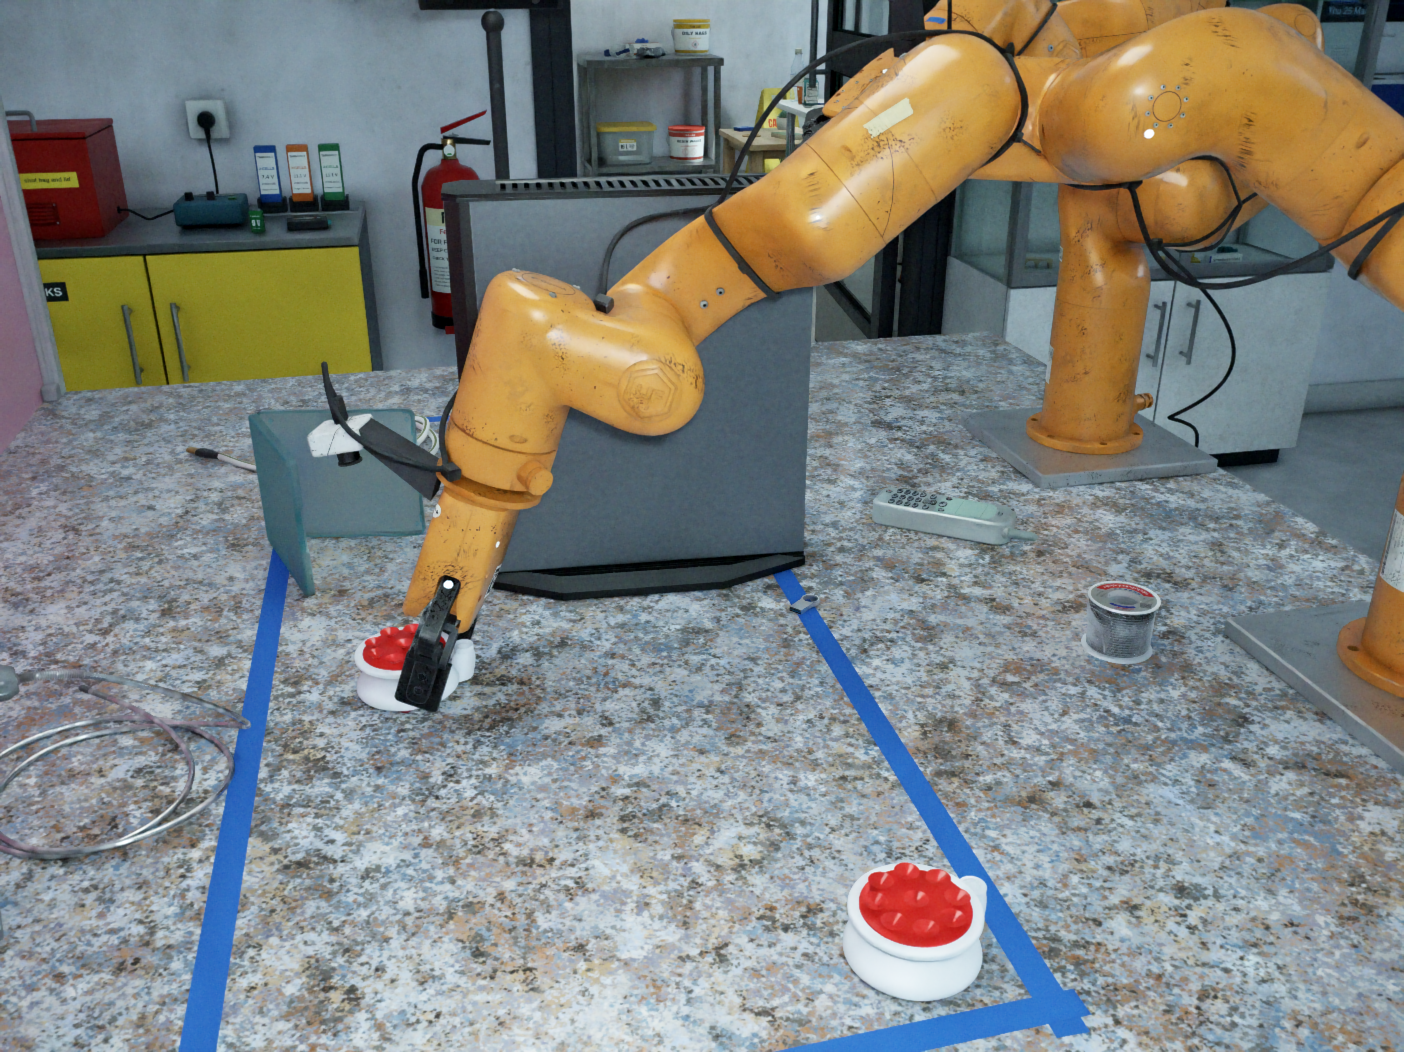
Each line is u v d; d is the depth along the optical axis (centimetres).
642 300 84.1
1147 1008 63.7
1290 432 337.3
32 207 254.5
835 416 148.2
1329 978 65.6
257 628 100.6
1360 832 76.7
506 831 76.8
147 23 277.9
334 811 78.7
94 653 96.9
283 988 65.0
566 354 77.8
